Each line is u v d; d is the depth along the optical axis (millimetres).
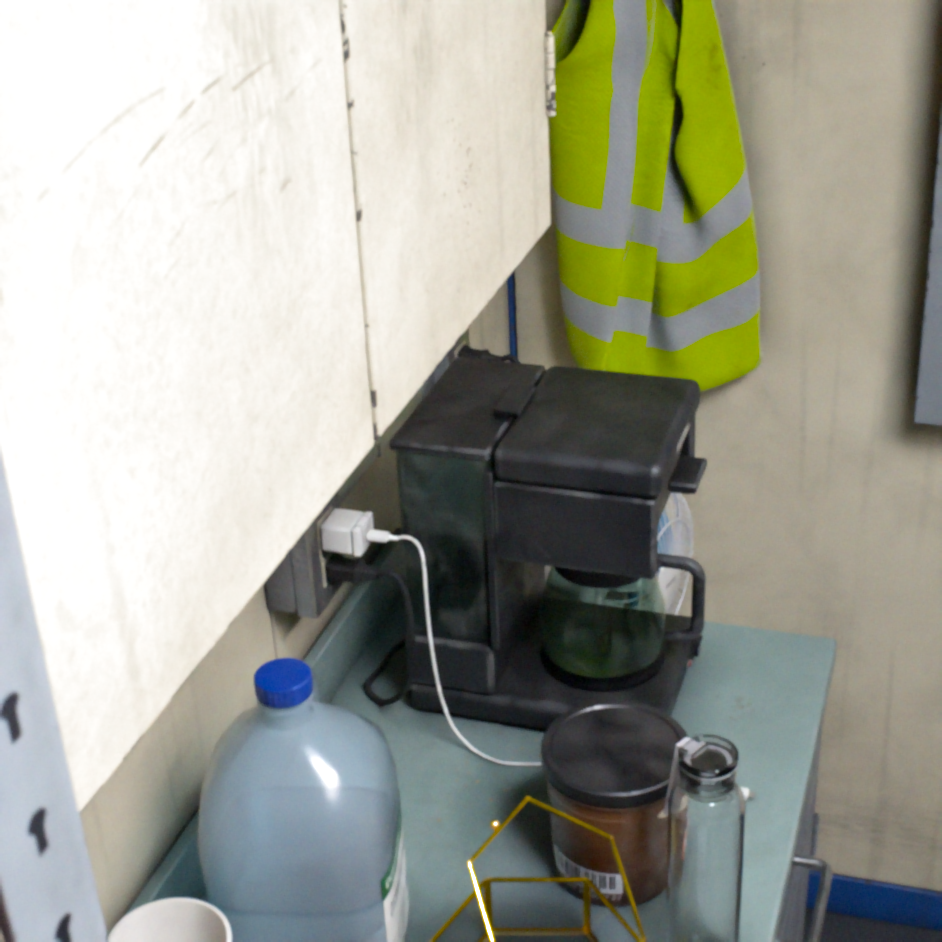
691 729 1587
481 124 1021
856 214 1998
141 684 660
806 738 1564
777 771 1522
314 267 788
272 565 778
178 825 1389
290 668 1198
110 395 611
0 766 386
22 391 552
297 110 747
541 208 1182
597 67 1874
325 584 1516
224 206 686
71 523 593
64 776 416
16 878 398
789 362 2122
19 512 558
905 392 2088
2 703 384
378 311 880
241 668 1484
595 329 2046
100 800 1249
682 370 2099
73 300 578
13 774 392
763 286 2084
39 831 406
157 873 1332
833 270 2042
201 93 654
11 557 382
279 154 734
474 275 1041
